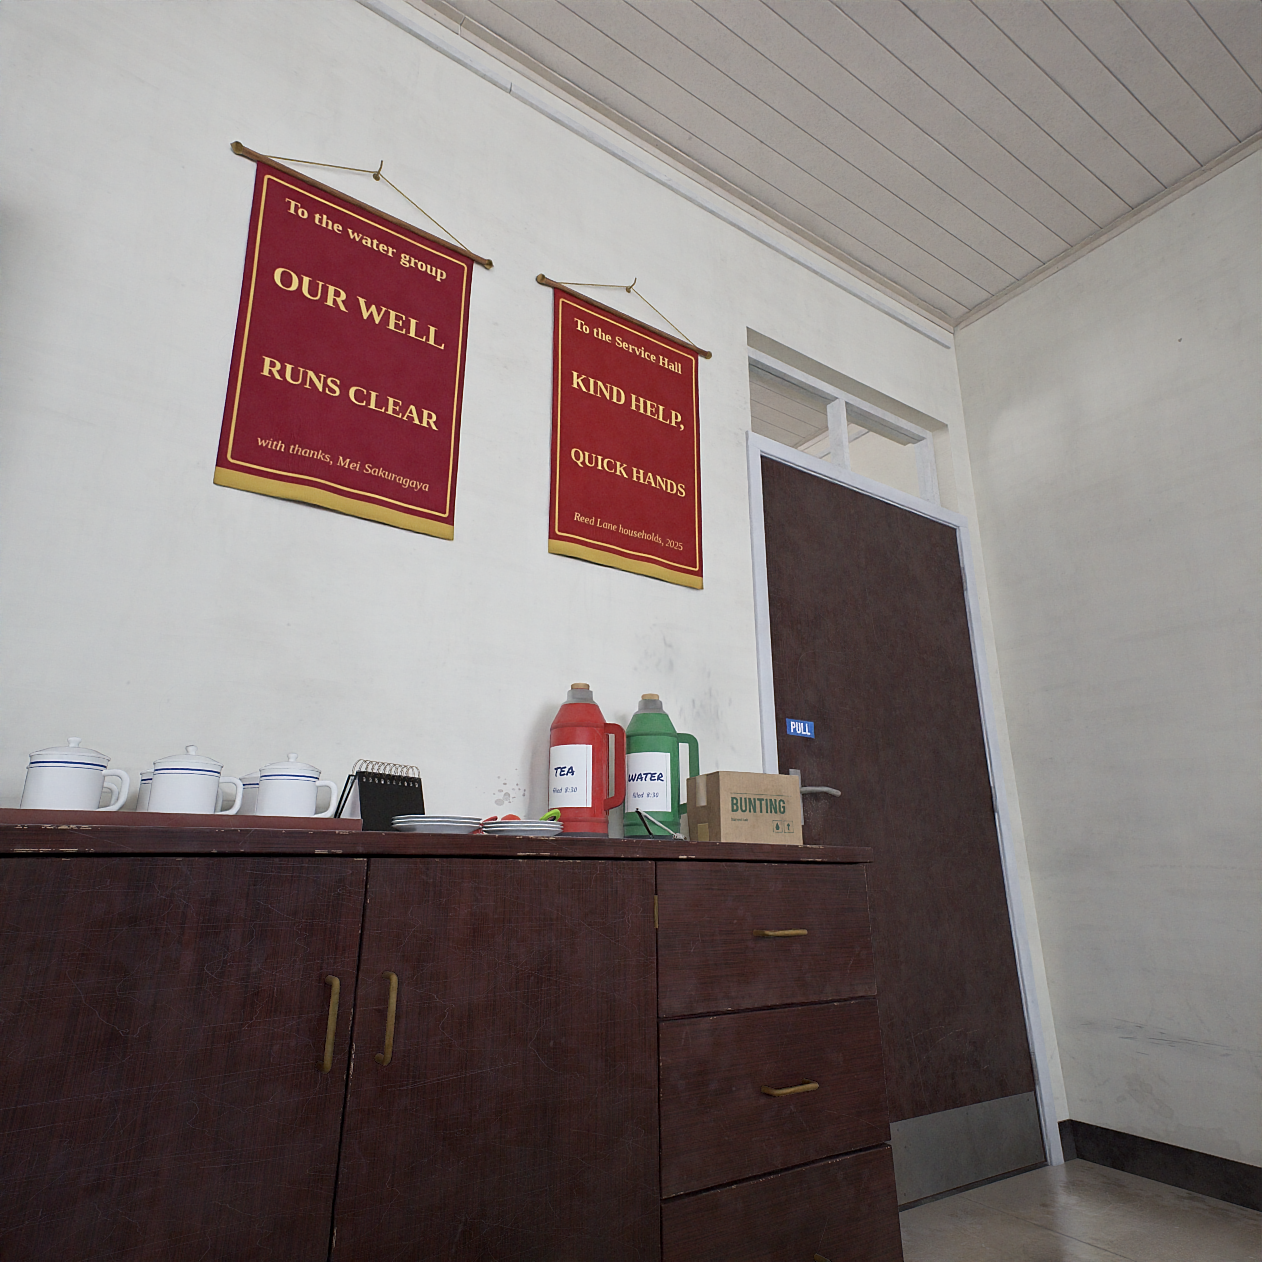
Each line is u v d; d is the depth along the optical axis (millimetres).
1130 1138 2431
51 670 1358
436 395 1892
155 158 1670
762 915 1470
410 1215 1035
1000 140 2588
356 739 1607
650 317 2391
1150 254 2810
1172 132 2580
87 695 1377
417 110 2083
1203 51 2342
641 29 2249
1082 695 2737
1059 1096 2575
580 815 1628
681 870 1394
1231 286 2590
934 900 2477
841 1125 1456
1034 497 2993
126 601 1443
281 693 1549
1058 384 2994
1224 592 2457
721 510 2364
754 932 1445
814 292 2909
